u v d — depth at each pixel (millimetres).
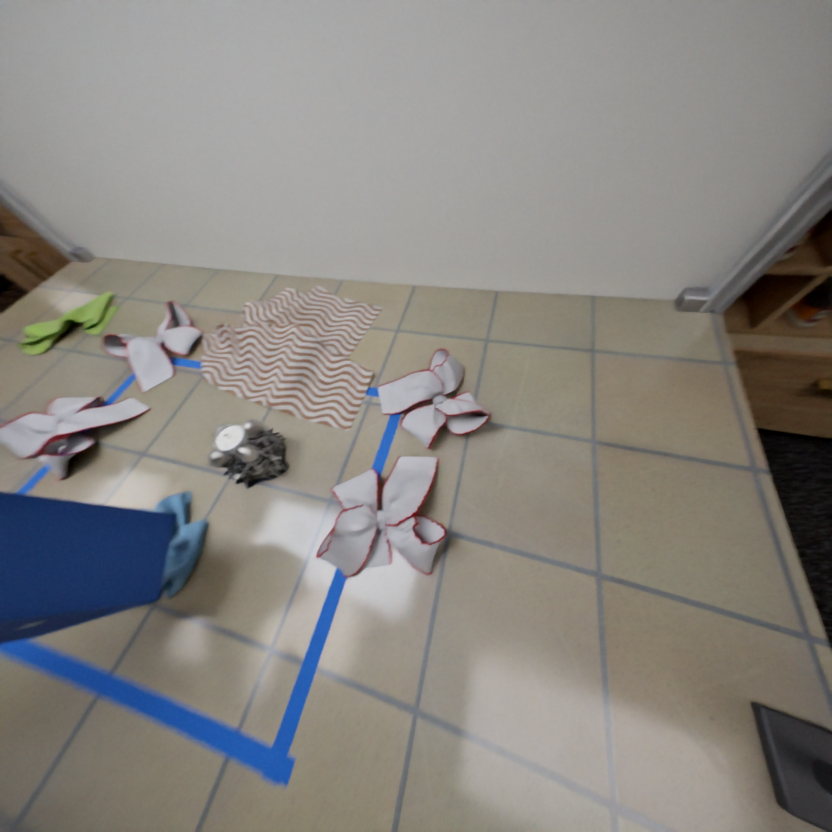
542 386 484
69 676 370
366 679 330
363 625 354
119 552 281
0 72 536
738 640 313
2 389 634
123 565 281
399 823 281
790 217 394
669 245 472
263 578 393
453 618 346
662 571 346
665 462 403
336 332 604
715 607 327
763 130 362
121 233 762
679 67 339
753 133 365
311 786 298
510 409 470
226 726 327
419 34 363
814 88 334
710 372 461
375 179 498
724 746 282
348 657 341
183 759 320
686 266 490
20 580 226
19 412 596
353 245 609
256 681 342
